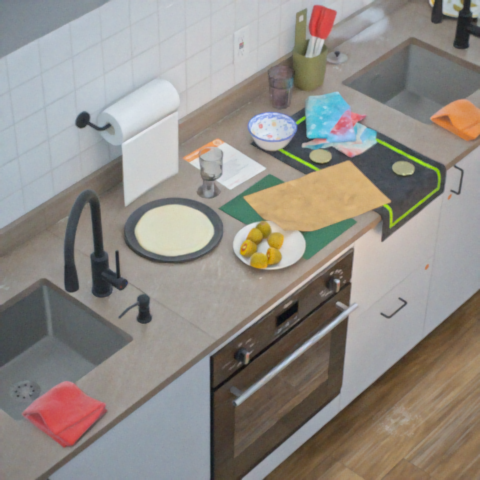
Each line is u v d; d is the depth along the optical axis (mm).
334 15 4210
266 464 4046
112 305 3495
